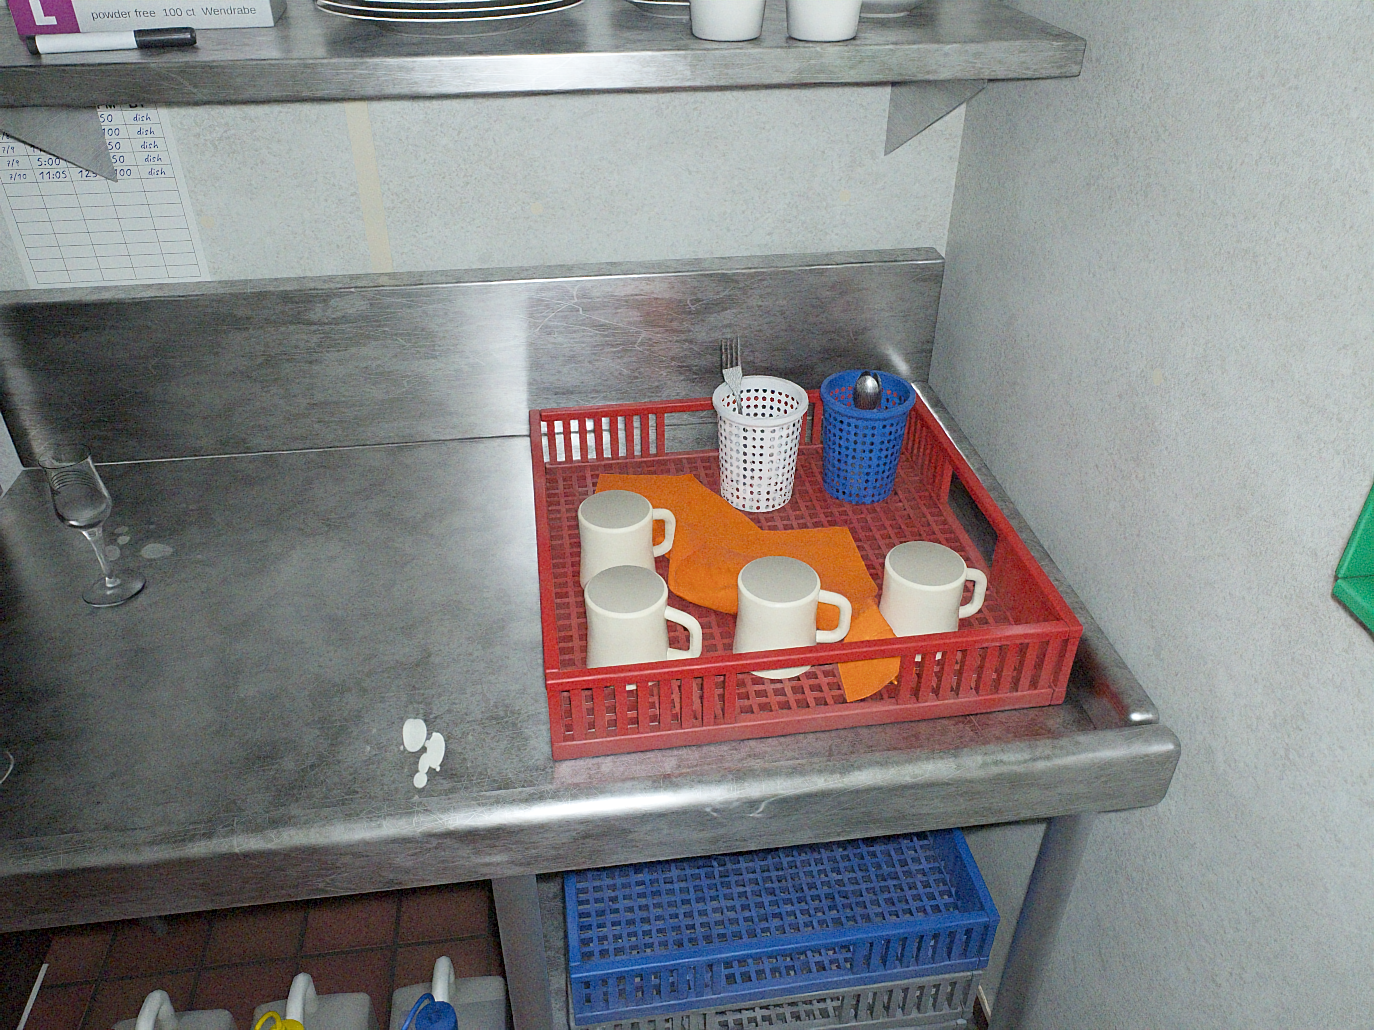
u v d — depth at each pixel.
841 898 1.463
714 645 1.092
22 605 1.168
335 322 1.348
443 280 1.346
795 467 1.381
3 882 0.824
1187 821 0.979
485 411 1.446
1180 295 0.930
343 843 0.852
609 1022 1.236
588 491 1.327
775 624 1.013
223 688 1.060
